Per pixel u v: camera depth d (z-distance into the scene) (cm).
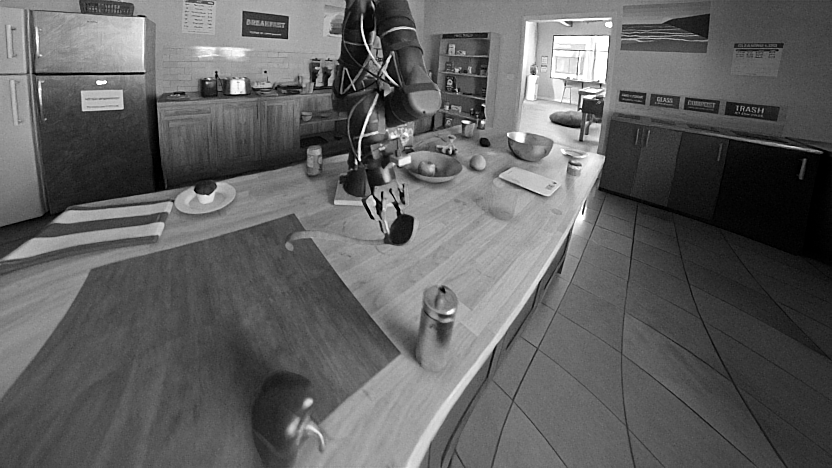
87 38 159.5
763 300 119.6
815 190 151.1
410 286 51.4
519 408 76.7
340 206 81.8
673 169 195.8
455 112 427.6
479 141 155.8
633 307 113.3
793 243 149.4
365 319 42.9
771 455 76.5
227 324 38.4
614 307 114.4
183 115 222.7
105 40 167.6
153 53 230.9
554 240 65.2
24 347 32.0
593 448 69.7
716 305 114.1
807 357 100.8
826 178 146.3
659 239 164.0
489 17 400.9
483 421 73.5
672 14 223.8
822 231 146.6
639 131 219.7
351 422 26.8
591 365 89.1
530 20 349.7
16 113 132.9
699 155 181.7
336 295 48.0
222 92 280.3
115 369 29.7
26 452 25.2
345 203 82.6
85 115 161.6
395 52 61.1
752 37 180.2
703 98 203.6
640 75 249.3
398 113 61.6
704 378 87.7
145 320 36.0
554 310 117.0
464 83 437.1
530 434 70.9
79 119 159.0
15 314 35.6
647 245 159.1
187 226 63.4
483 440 69.3
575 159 126.4
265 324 39.7
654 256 147.8
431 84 59.2
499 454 67.0
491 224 74.1
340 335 39.3
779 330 107.8
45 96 144.8
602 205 219.7
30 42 141.4
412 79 58.5
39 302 37.0
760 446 77.3
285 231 67.2
